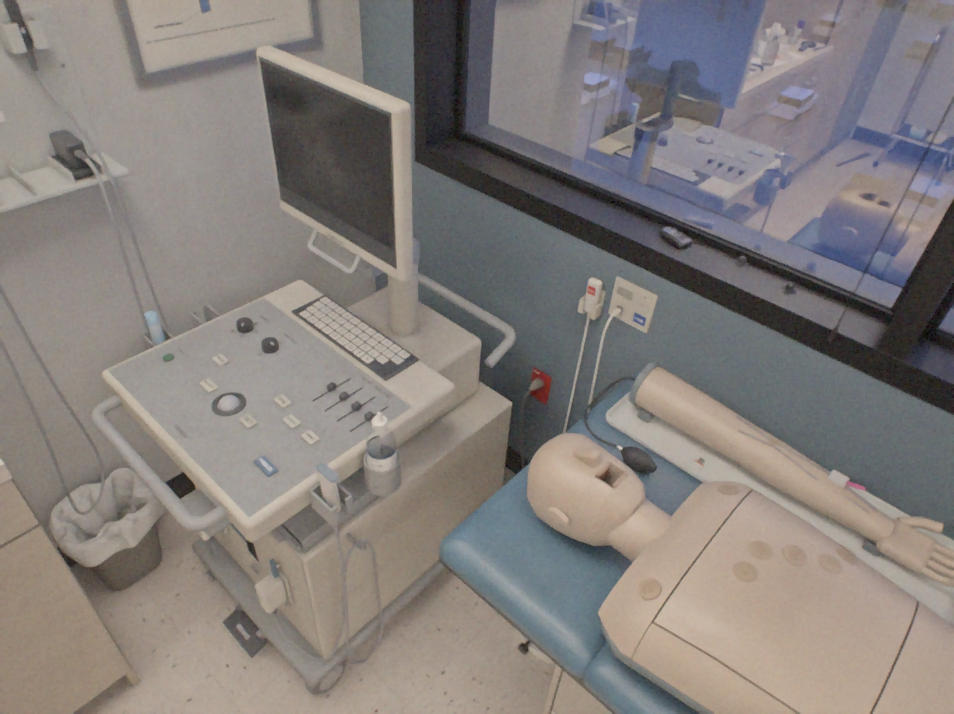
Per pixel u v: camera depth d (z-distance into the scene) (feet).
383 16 5.866
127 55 4.797
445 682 5.898
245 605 5.737
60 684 4.995
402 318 5.287
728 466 4.488
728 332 4.926
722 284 4.762
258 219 6.302
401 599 5.846
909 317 4.000
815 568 3.183
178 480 7.112
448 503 5.715
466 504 6.010
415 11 5.570
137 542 5.906
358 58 6.277
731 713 2.923
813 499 4.081
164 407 4.397
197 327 5.054
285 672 5.897
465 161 6.041
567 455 3.732
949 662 2.886
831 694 2.788
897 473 4.521
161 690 5.733
